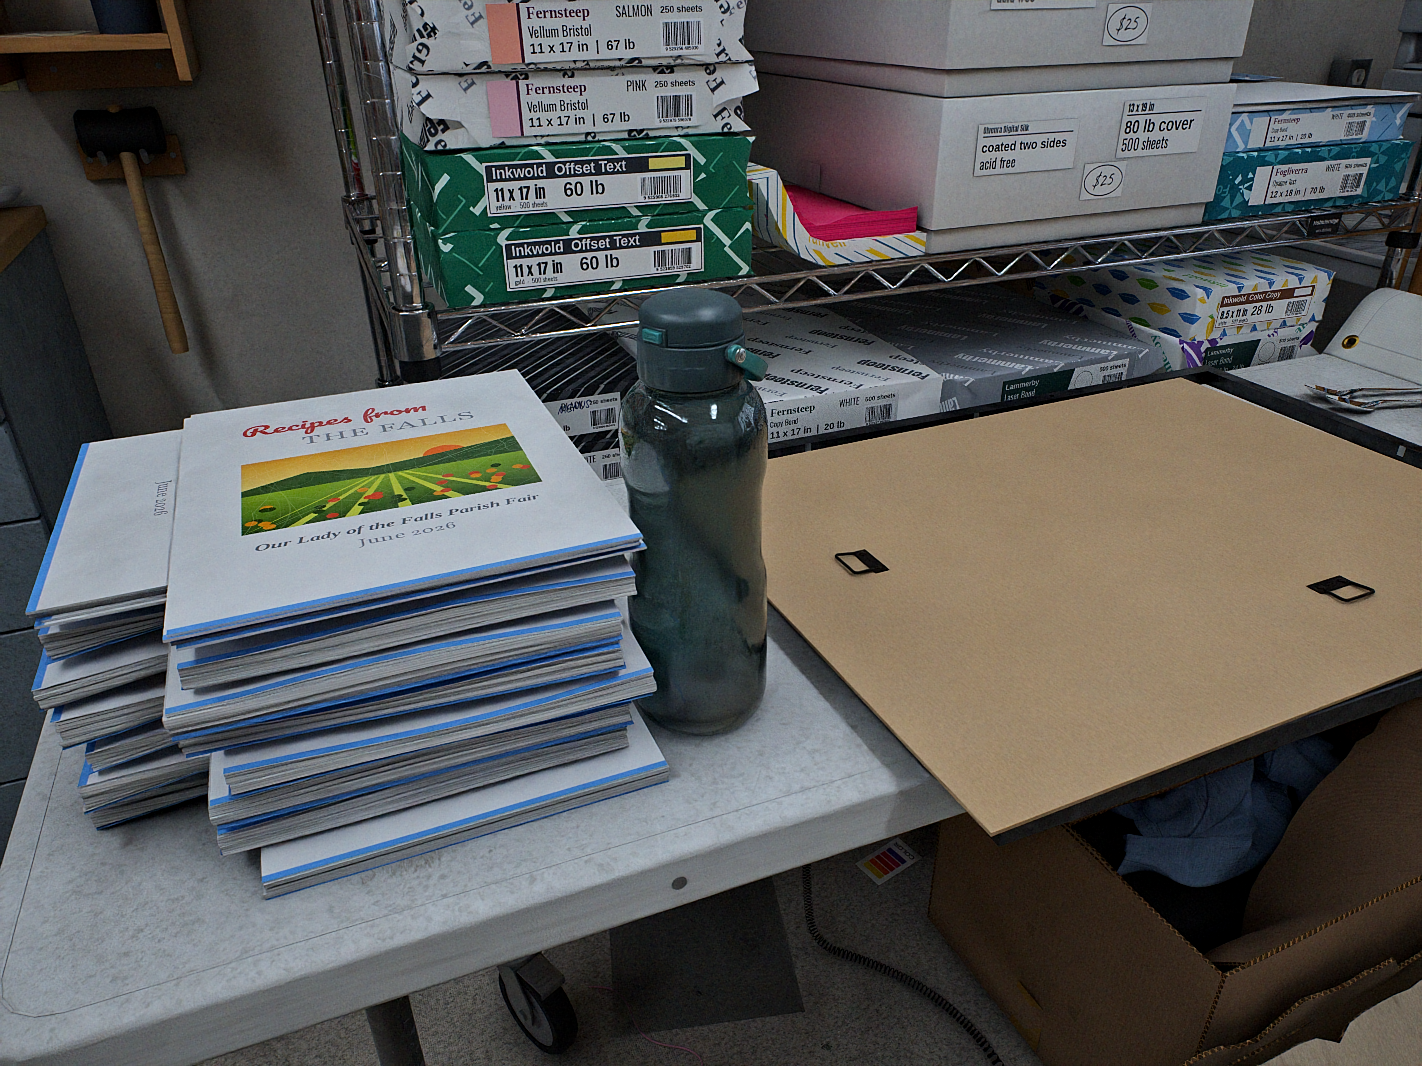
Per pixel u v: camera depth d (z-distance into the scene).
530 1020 1.182
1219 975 0.900
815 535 0.772
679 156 0.829
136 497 0.564
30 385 1.123
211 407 1.521
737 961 1.326
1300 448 0.908
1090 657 0.626
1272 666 0.616
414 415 0.646
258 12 1.324
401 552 0.487
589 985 1.297
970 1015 1.252
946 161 0.925
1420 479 0.847
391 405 0.662
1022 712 0.579
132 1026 0.438
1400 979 1.032
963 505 0.814
